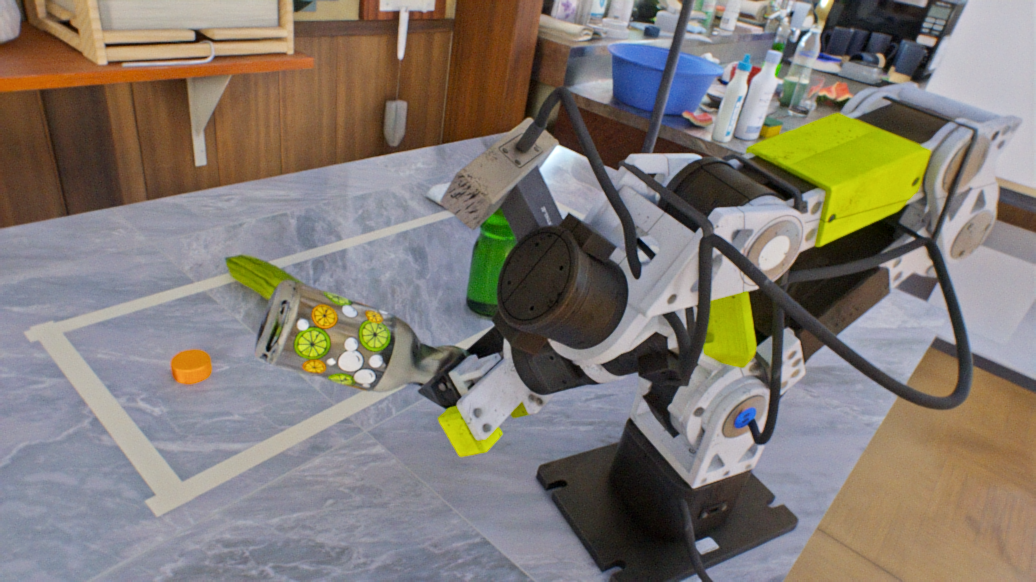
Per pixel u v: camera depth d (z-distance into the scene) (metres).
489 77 1.791
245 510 0.468
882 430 2.122
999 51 1.889
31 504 0.445
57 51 0.977
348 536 0.463
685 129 1.633
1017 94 1.895
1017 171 1.953
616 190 0.348
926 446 2.086
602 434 0.595
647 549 0.482
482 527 0.487
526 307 0.332
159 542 0.436
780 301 0.302
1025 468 2.070
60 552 0.419
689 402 0.427
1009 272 2.170
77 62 0.948
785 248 0.349
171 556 0.429
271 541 0.450
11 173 1.180
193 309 0.657
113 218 0.784
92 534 0.434
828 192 0.358
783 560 0.505
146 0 0.981
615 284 0.339
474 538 0.478
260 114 1.499
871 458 1.993
